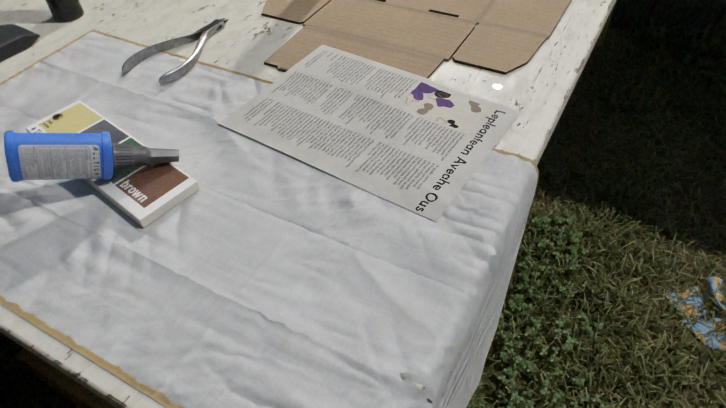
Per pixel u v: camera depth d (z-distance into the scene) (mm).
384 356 297
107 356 306
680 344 1088
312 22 566
